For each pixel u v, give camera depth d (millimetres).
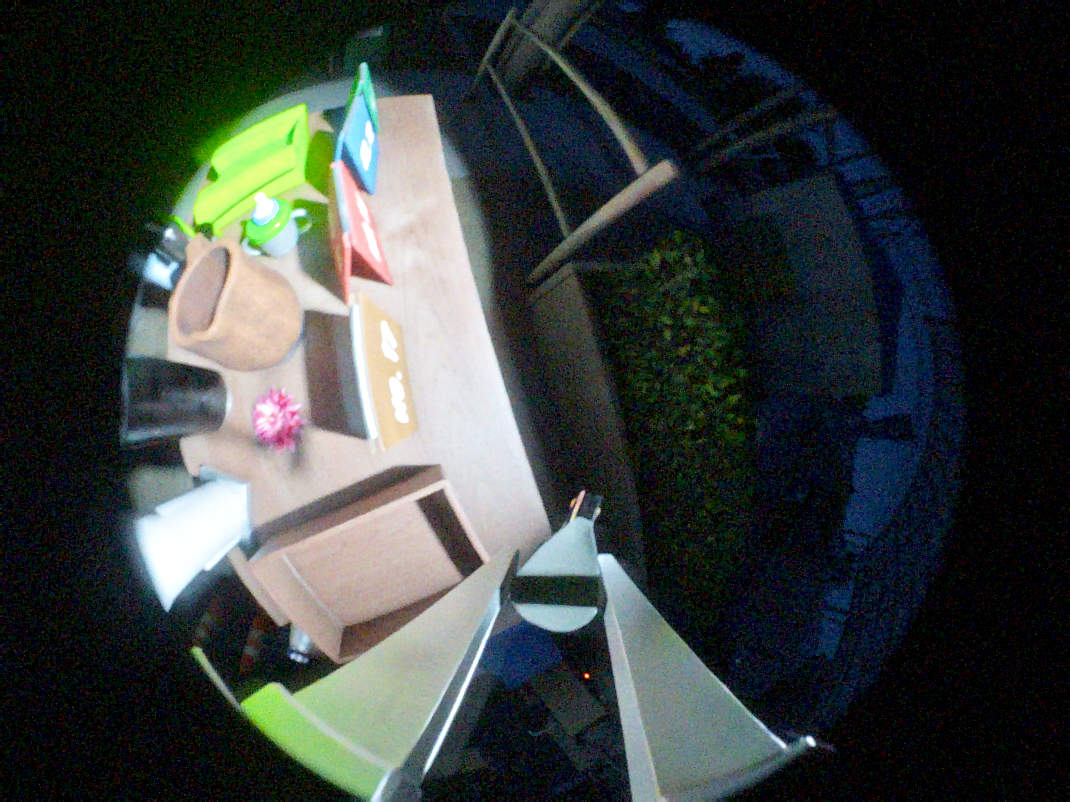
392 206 264
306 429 240
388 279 262
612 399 852
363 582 266
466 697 342
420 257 300
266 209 107
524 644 322
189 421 88
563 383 1073
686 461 752
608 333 886
